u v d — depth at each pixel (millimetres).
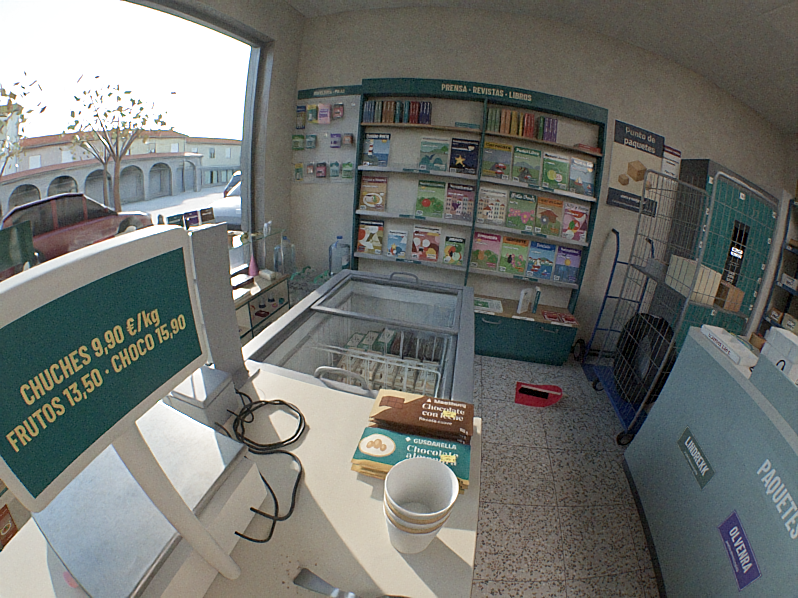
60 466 68
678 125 1570
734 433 580
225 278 515
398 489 298
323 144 2303
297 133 2304
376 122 2048
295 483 364
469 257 2274
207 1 955
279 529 296
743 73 857
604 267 2187
